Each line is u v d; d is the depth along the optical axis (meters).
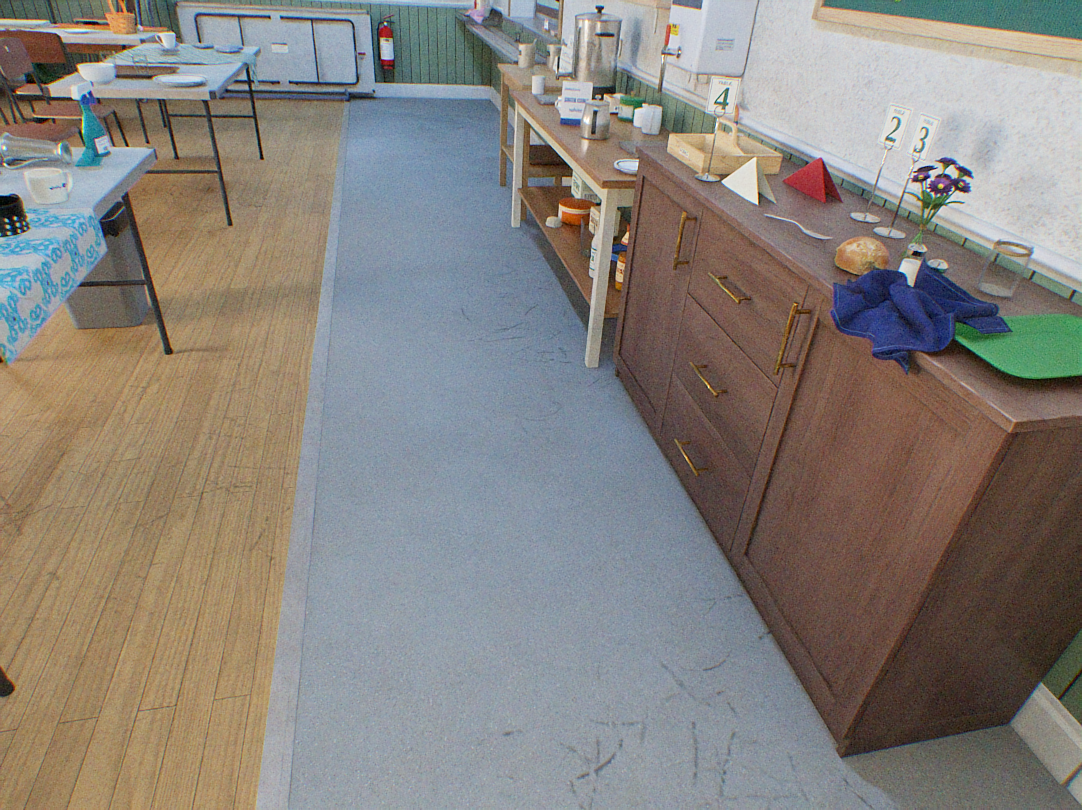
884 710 1.349
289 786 1.316
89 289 2.689
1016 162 1.426
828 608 1.410
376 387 2.534
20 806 1.262
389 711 1.460
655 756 1.409
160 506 1.944
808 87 2.091
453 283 3.371
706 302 1.837
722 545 1.916
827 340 1.351
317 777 1.336
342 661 1.555
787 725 1.483
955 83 1.562
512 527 1.951
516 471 2.165
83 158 2.129
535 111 3.261
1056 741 1.407
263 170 4.849
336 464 2.145
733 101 1.798
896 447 1.184
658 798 1.338
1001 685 1.398
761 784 1.372
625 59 3.583
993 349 1.102
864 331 1.203
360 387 2.528
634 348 2.432
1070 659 1.380
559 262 3.683
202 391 2.448
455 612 1.689
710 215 1.779
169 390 2.442
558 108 3.222
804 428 1.448
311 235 3.819
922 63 1.651
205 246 3.598
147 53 4.276
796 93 2.153
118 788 1.298
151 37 5.029
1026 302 1.286
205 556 1.797
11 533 1.827
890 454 1.200
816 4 1.989
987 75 1.479
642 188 2.245
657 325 2.207
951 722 1.446
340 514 1.957
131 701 1.447
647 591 1.779
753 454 1.649
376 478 2.099
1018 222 1.432
